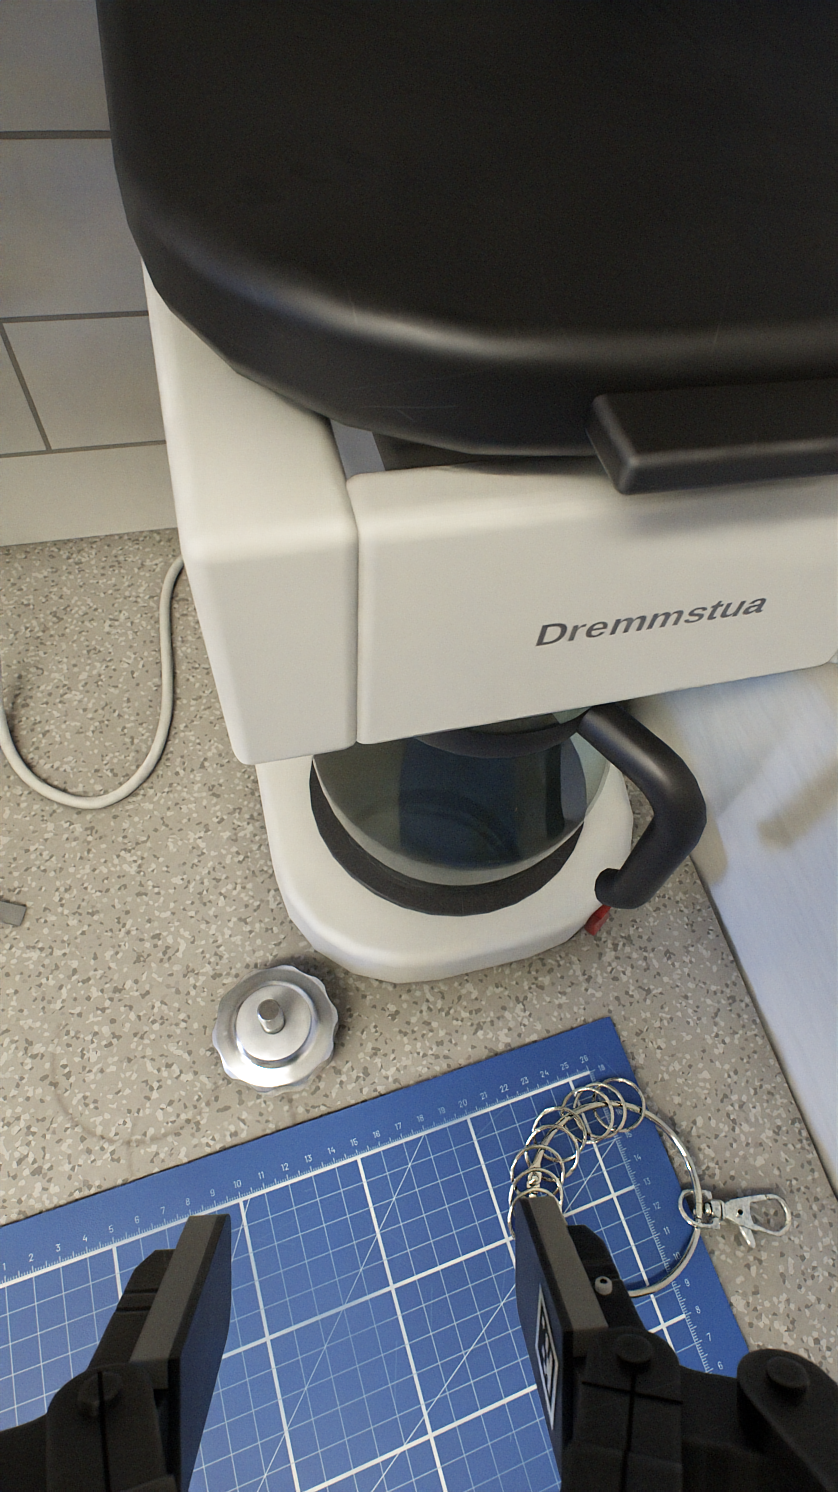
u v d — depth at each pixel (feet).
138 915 1.240
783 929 1.188
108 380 1.334
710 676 0.638
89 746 1.374
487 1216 1.081
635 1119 1.165
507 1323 1.022
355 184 0.387
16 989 1.165
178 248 0.370
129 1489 0.261
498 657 0.532
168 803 1.339
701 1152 1.163
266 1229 1.044
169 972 1.203
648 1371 0.330
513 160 0.418
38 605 1.508
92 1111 1.098
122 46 0.438
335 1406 0.960
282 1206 1.059
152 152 0.383
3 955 1.187
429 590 0.452
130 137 0.393
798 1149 1.180
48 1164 1.060
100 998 1.173
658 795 0.838
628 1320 0.383
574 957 1.288
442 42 0.483
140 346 1.299
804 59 0.541
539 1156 1.108
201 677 1.470
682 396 0.370
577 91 0.470
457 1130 1.130
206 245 0.357
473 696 0.567
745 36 0.549
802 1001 1.172
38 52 0.953
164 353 0.451
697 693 1.308
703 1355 1.029
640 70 0.497
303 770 1.253
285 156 0.393
